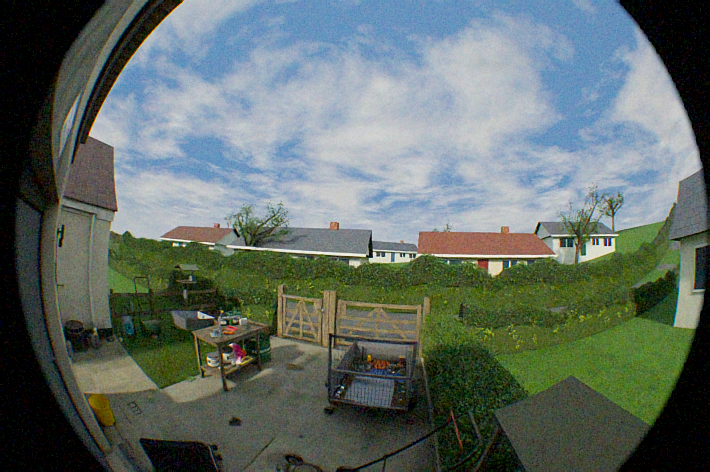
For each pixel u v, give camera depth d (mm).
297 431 1579
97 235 1691
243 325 2892
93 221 1546
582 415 235
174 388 1544
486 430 767
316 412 1990
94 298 1492
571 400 338
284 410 1918
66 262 913
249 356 2818
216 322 3908
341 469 1001
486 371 1445
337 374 2121
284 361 3294
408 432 1656
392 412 2068
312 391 2468
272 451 1186
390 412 2070
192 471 430
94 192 1651
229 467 790
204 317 3423
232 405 1729
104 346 1298
